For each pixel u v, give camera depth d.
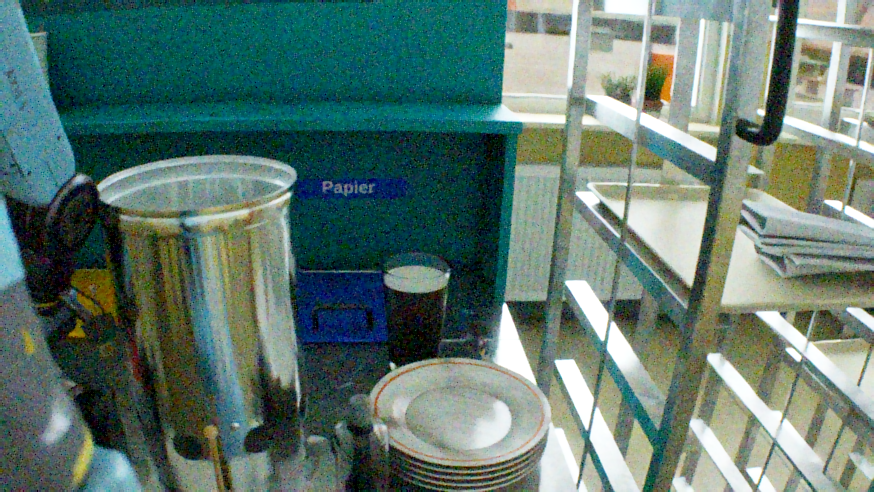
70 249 0.520
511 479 0.621
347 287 1.063
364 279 1.095
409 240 1.147
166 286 0.512
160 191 0.646
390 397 0.698
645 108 2.425
